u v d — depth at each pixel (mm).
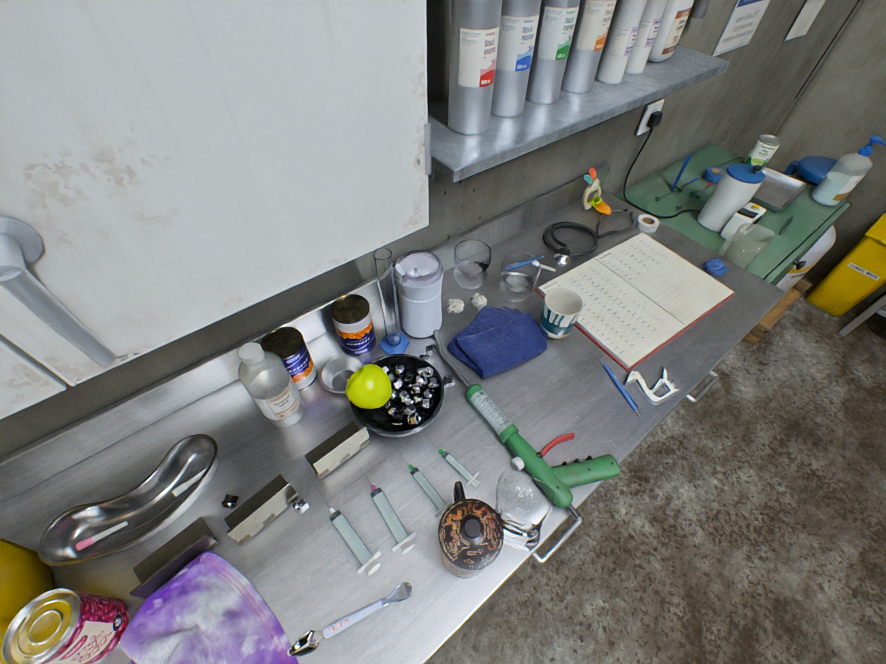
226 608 551
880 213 2104
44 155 252
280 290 431
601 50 701
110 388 648
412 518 644
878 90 1908
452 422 752
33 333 308
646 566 1415
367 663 530
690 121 1433
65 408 621
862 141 2029
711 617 1328
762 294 1003
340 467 691
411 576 594
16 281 244
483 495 671
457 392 793
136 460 686
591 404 788
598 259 1044
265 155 335
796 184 1480
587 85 735
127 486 658
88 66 239
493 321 883
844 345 2093
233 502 633
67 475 666
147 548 604
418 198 477
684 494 1578
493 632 1281
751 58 1429
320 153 365
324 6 296
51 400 599
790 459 1686
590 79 729
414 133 416
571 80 728
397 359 782
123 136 270
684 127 1432
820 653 1279
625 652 1262
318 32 304
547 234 1123
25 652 449
